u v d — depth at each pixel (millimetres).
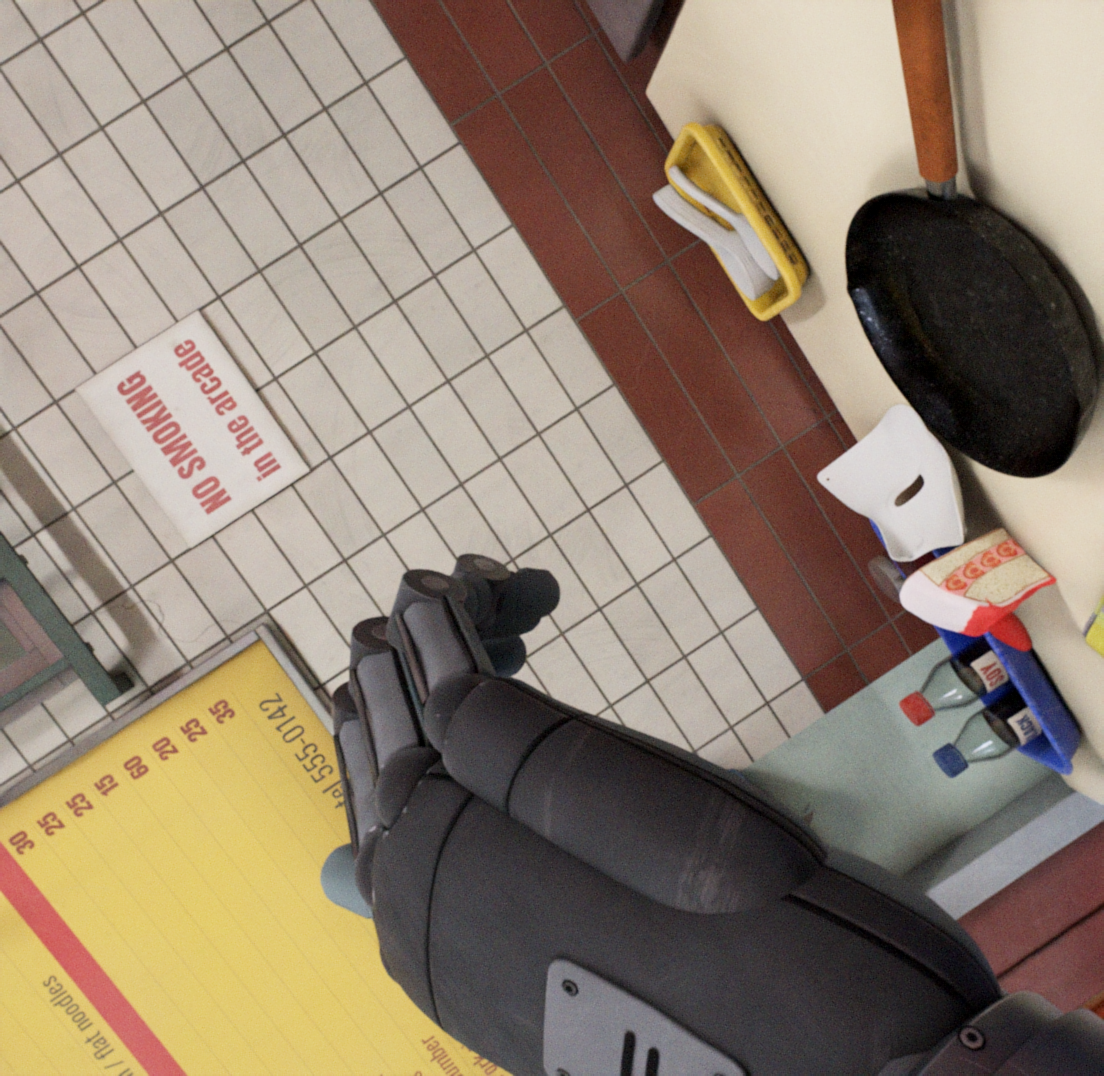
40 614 947
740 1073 153
